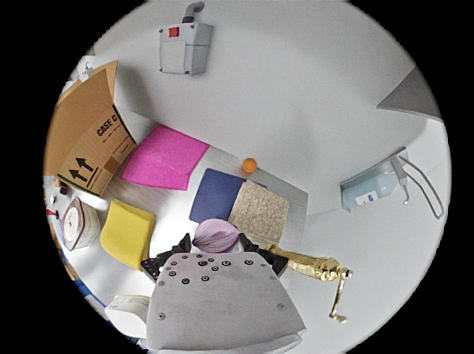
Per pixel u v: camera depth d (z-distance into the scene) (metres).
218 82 0.183
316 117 0.184
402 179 0.091
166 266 0.056
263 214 0.316
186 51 0.092
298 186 0.423
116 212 0.164
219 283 0.050
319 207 0.518
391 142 0.113
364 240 0.239
